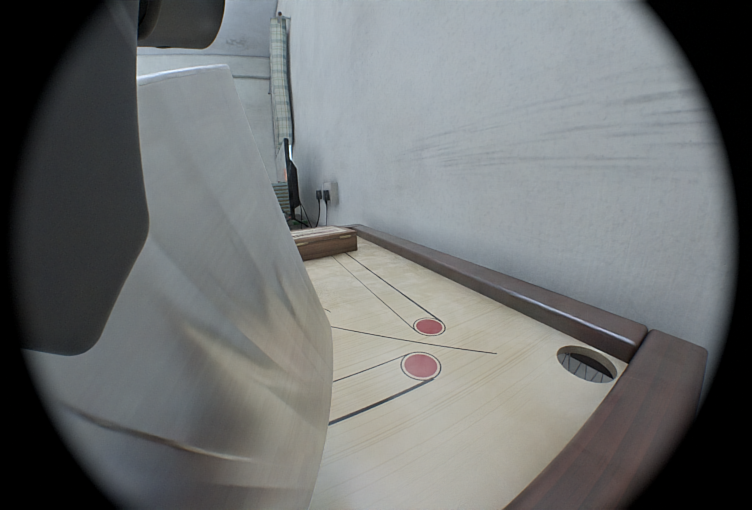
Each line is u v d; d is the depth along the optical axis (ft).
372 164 2.209
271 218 0.173
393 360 0.590
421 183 1.586
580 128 0.703
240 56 10.752
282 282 0.175
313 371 0.217
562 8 0.639
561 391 0.441
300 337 0.197
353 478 0.320
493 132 1.030
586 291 0.764
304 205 6.014
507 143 0.977
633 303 0.625
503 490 0.282
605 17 0.537
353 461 0.347
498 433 0.375
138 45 0.294
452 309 0.822
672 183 0.499
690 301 0.482
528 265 0.974
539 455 0.323
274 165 13.120
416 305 0.864
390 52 1.653
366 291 0.998
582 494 0.214
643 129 0.539
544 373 0.498
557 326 0.649
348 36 2.280
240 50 10.261
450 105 1.235
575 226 0.777
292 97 5.910
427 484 0.306
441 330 0.705
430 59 1.299
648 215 0.567
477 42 0.993
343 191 3.073
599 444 0.270
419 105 1.470
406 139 1.662
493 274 0.956
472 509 0.264
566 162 0.771
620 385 0.362
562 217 0.817
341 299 0.934
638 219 0.594
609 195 0.661
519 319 0.728
